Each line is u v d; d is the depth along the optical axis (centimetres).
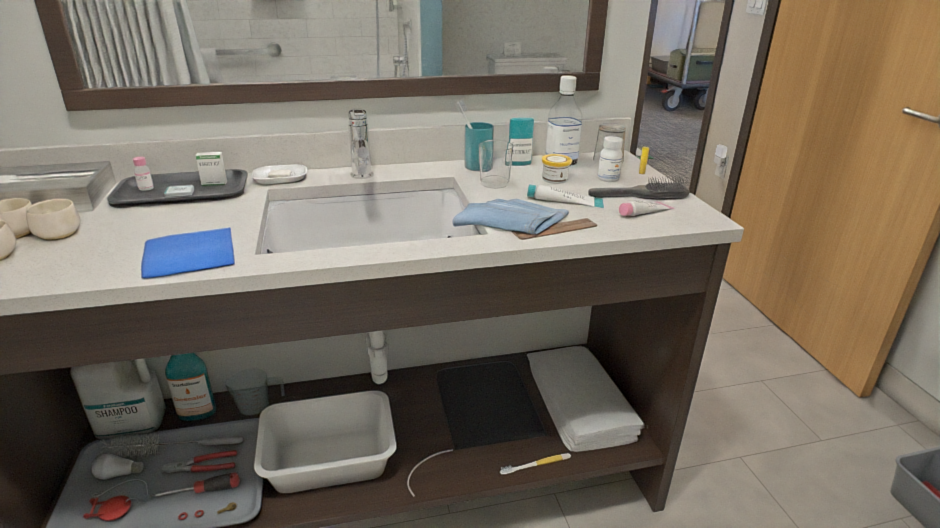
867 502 162.2
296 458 147.7
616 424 151.5
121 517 130.8
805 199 217.9
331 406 153.4
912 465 163.9
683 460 175.5
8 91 123.3
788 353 223.6
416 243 109.2
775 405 197.5
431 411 164.1
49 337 97.0
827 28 200.8
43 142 129.4
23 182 119.0
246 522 131.1
